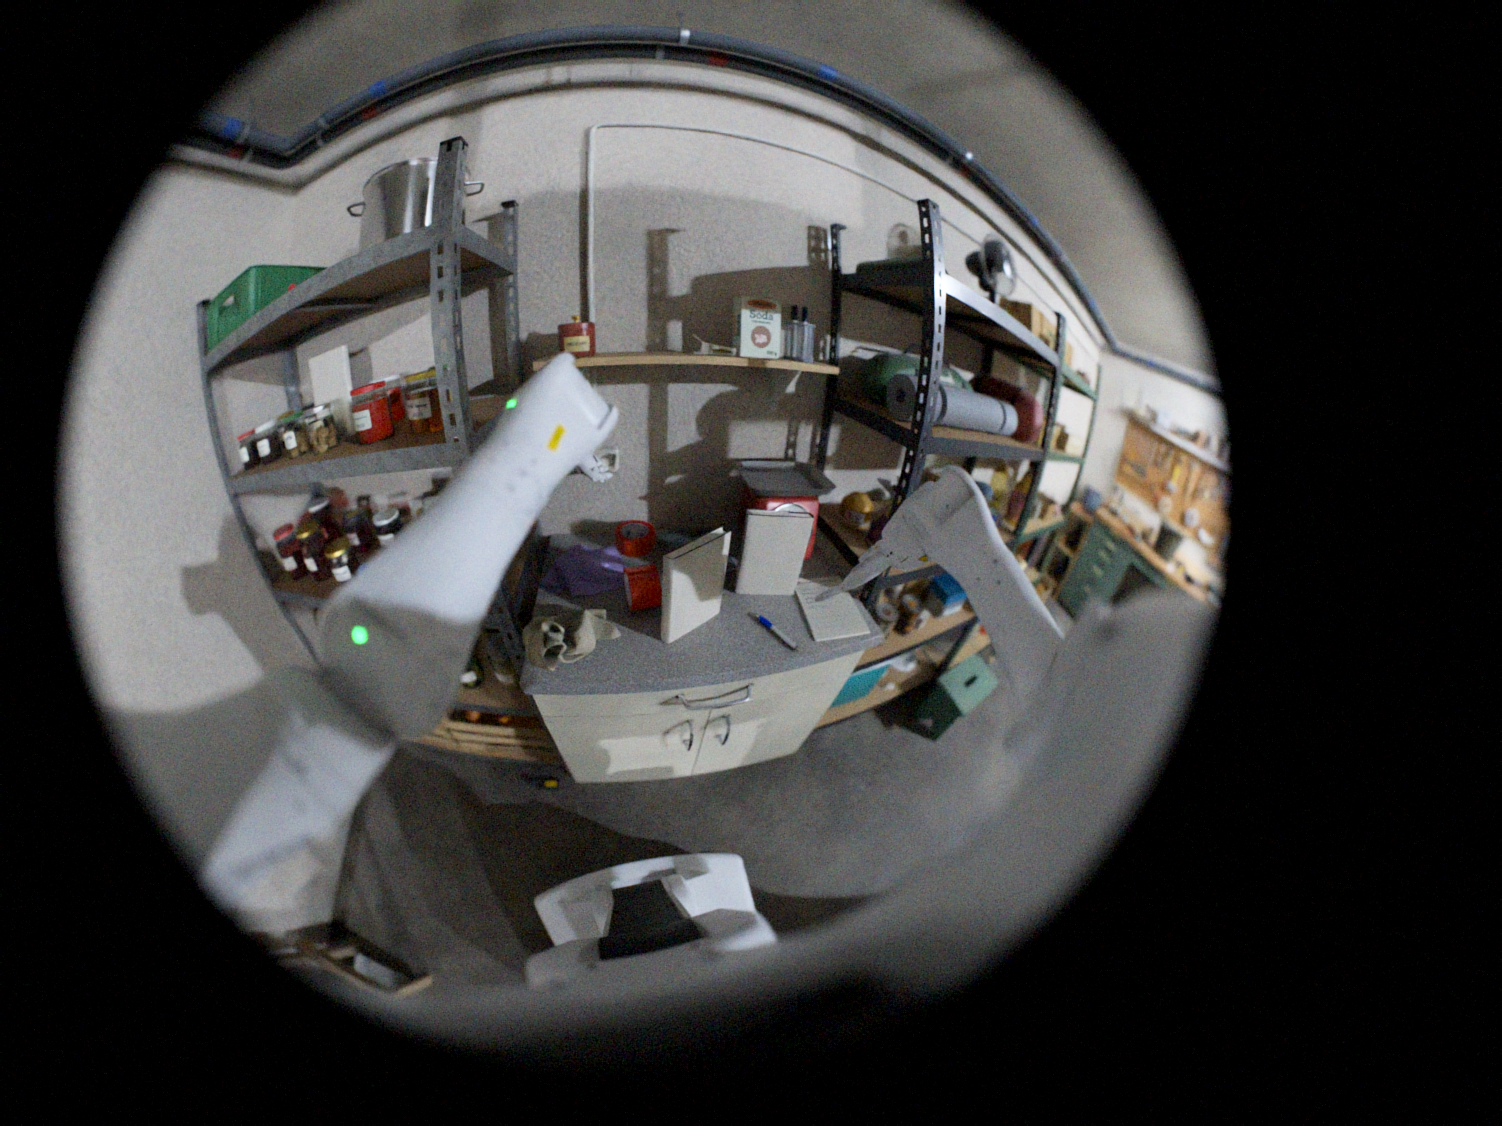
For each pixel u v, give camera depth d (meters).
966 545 0.273
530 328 0.803
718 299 0.807
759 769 1.060
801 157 0.595
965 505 0.288
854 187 0.629
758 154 0.601
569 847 0.777
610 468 0.946
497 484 0.258
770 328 0.759
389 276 0.512
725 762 0.928
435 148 0.495
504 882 0.594
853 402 0.803
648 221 0.701
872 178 0.591
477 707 0.819
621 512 1.059
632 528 1.032
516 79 0.410
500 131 0.512
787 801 0.904
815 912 0.430
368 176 0.477
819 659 0.638
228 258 0.254
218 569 0.397
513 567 0.801
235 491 0.454
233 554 0.468
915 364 0.721
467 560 0.219
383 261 0.346
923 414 0.537
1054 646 0.137
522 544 0.889
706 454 0.999
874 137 0.510
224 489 0.444
